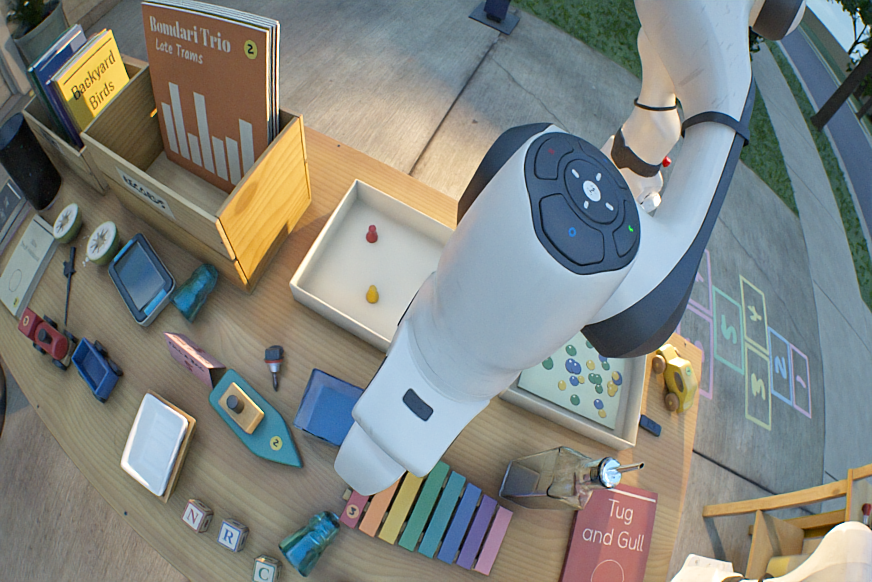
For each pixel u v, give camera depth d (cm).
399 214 68.4
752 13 26.2
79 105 48.4
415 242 68.8
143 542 92.7
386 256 66.7
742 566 124.0
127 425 47.0
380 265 65.8
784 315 193.0
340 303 61.9
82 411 45.3
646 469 60.4
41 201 53.6
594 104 222.8
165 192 42.9
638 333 24.1
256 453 48.4
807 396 172.0
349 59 195.8
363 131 175.2
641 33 57.5
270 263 62.5
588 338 28.0
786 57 569.8
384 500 50.1
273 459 48.7
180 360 52.0
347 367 58.5
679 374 63.0
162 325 54.4
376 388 24.4
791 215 247.5
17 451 85.9
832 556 25.1
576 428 59.4
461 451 56.8
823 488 75.7
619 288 23.8
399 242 68.2
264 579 41.4
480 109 196.4
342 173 72.2
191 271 59.0
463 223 19.9
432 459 24.0
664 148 66.7
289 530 47.6
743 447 148.8
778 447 152.9
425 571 48.9
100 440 44.7
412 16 225.1
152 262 54.8
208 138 56.6
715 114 22.1
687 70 23.6
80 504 89.5
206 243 50.0
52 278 51.5
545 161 16.2
